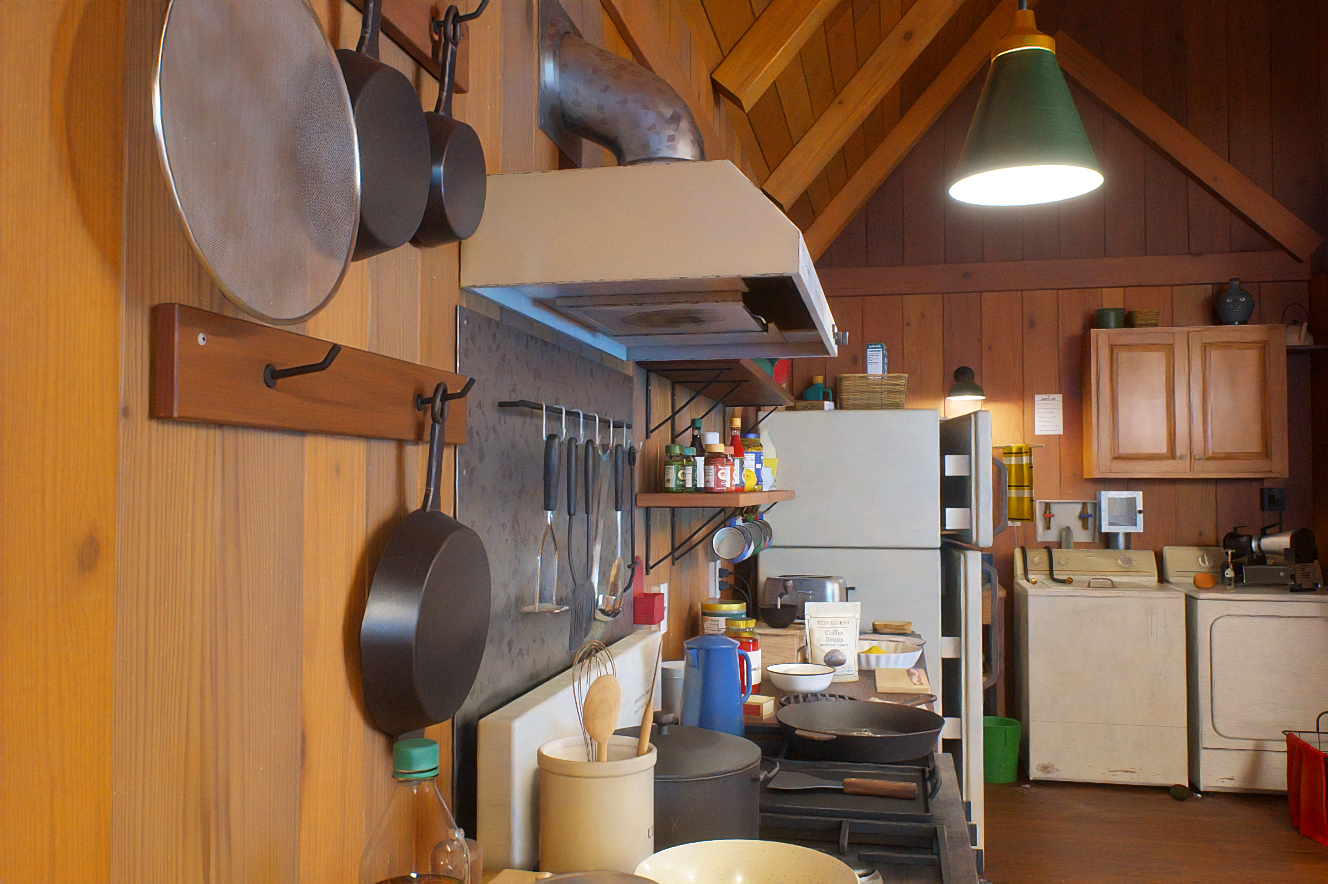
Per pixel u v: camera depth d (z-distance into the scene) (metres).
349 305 1.167
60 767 0.759
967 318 6.057
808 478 3.781
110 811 0.811
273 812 1.017
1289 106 5.758
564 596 1.897
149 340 0.853
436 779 1.378
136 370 0.838
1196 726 5.016
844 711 2.208
